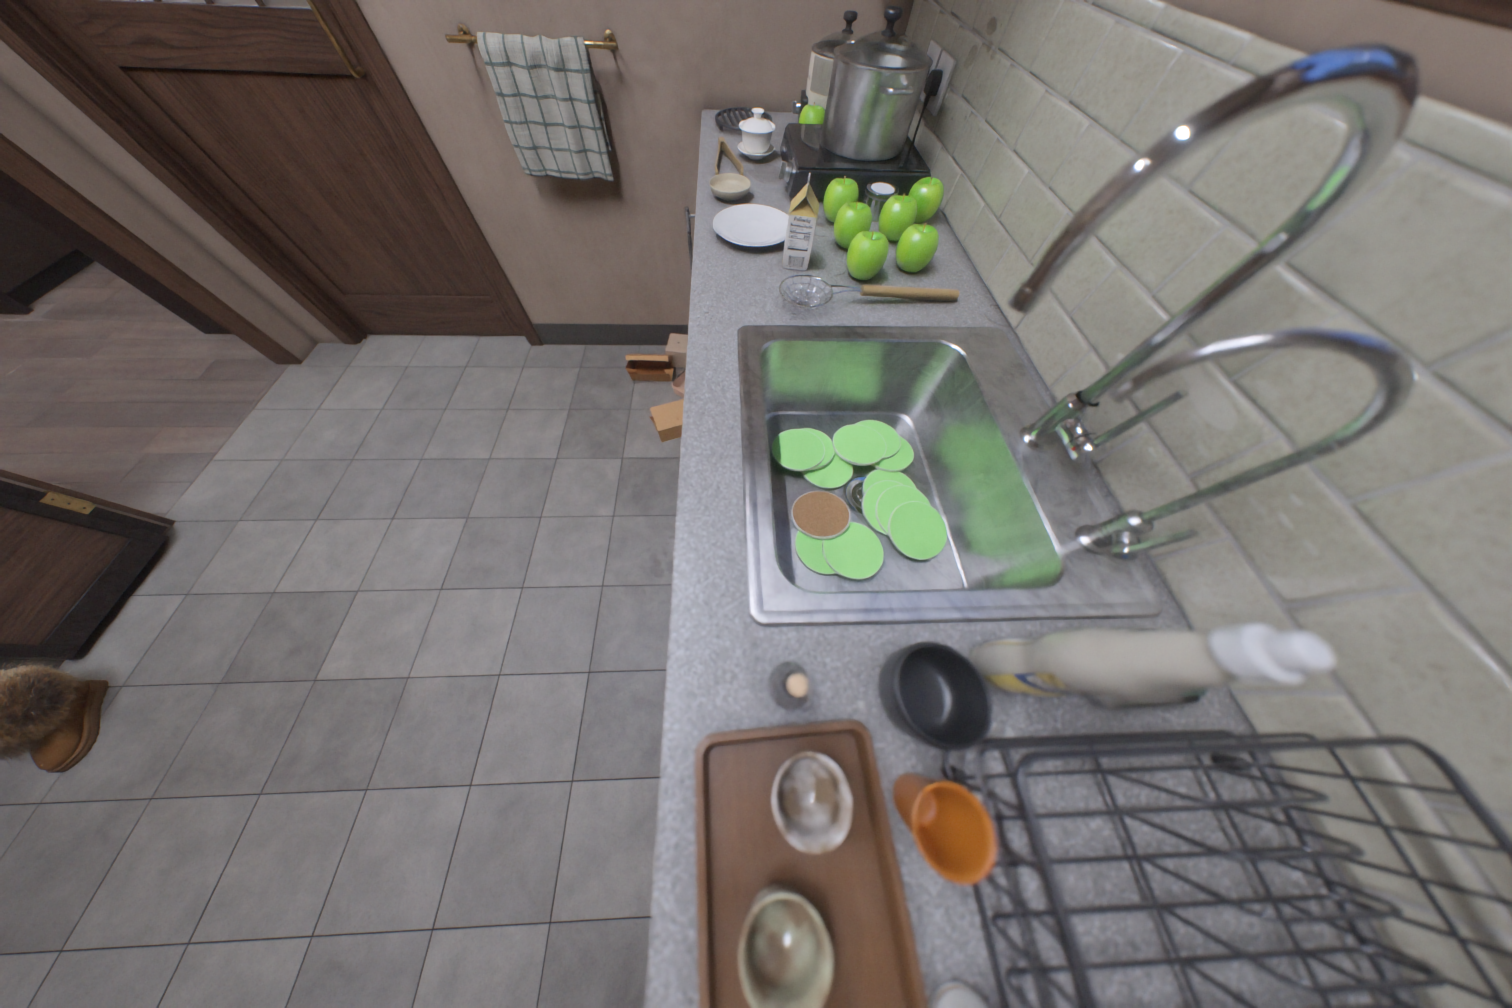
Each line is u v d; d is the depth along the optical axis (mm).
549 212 1369
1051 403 562
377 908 894
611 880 931
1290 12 332
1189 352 263
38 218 1390
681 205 1361
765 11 973
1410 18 274
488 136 1177
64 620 1091
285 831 956
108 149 1179
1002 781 330
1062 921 200
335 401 1664
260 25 1005
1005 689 344
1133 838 313
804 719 348
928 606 402
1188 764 341
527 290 1633
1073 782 331
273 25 1006
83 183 1173
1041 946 280
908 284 706
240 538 1337
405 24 975
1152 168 239
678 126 1168
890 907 281
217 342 1824
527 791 1012
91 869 911
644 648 1199
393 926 880
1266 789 333
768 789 317
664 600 1276
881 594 407
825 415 761
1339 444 263
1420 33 270
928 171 810
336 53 1053
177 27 1004
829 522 616
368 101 1146
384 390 1705
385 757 1038
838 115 779
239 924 874
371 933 875
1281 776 338
